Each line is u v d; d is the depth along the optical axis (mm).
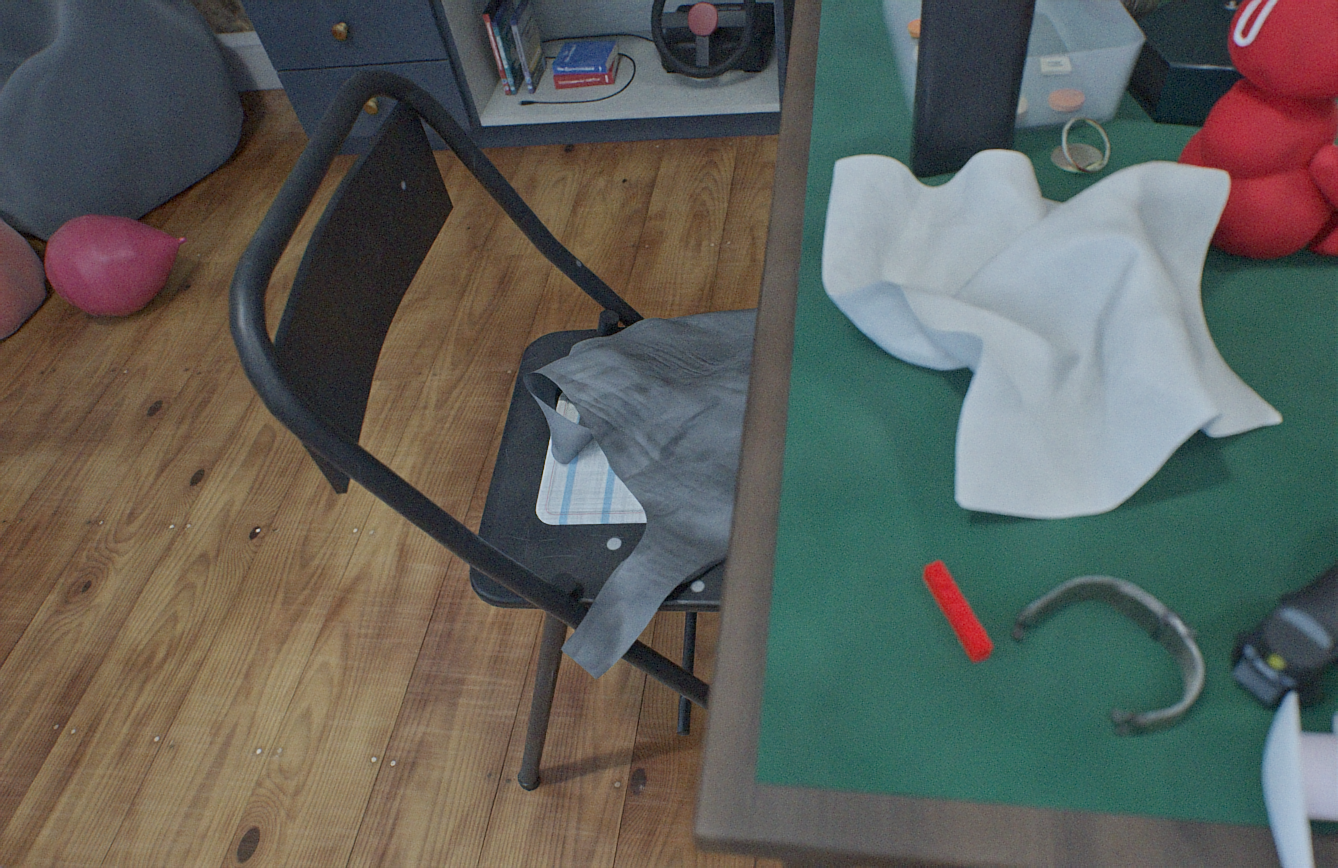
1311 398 462
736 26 1892
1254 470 440
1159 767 359
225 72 2153
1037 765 366
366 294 747
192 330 1857
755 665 413
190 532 1507
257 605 1394
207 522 1516
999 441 437
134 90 1987
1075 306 471
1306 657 341
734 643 421
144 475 1608
